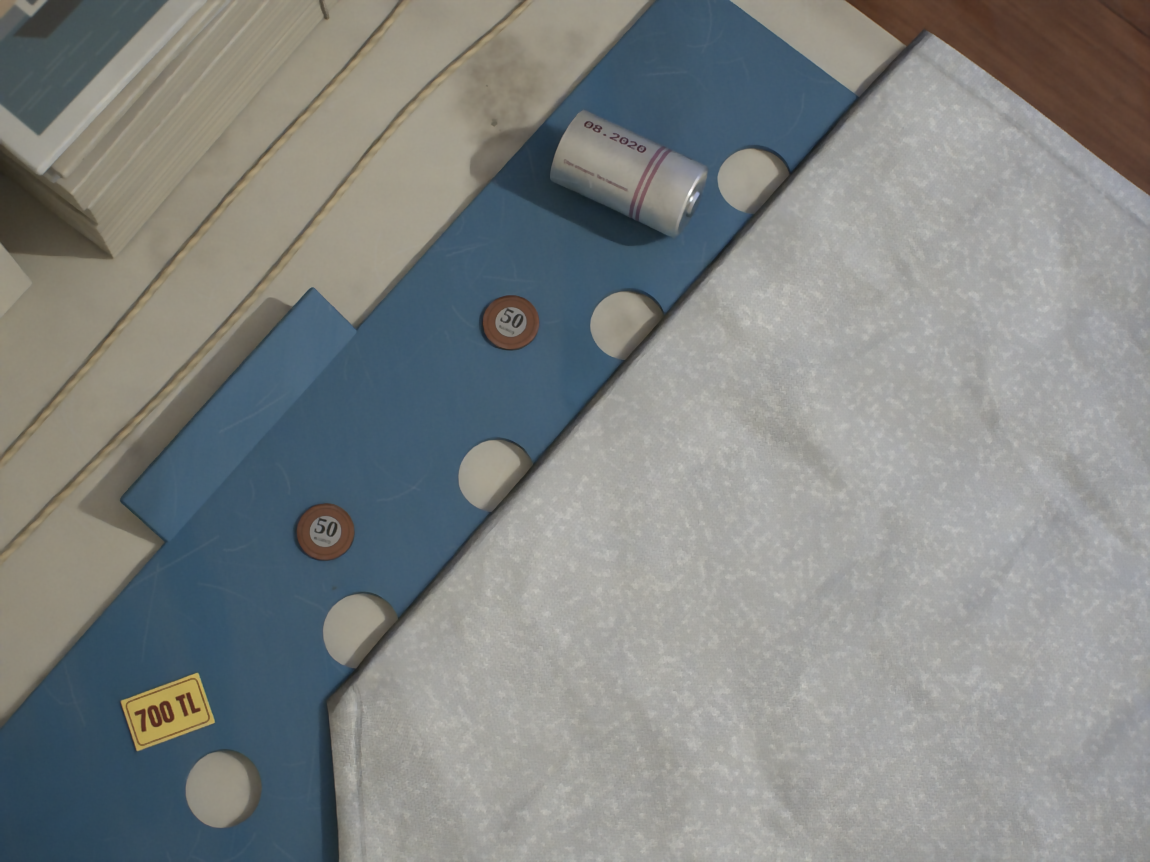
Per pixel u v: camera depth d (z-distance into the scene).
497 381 0.905
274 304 0.921
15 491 0.902
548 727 0.864
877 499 0.885
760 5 0.951
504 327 0.909
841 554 0.879
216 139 0.937
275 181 0.934
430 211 0.930
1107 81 1.751
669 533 0.883
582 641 0.872
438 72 0.946
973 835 0.850
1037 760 0.857
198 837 0.860
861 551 0.879
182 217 0.931
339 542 0.887
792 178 0.922
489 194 0.926
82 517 0.899
